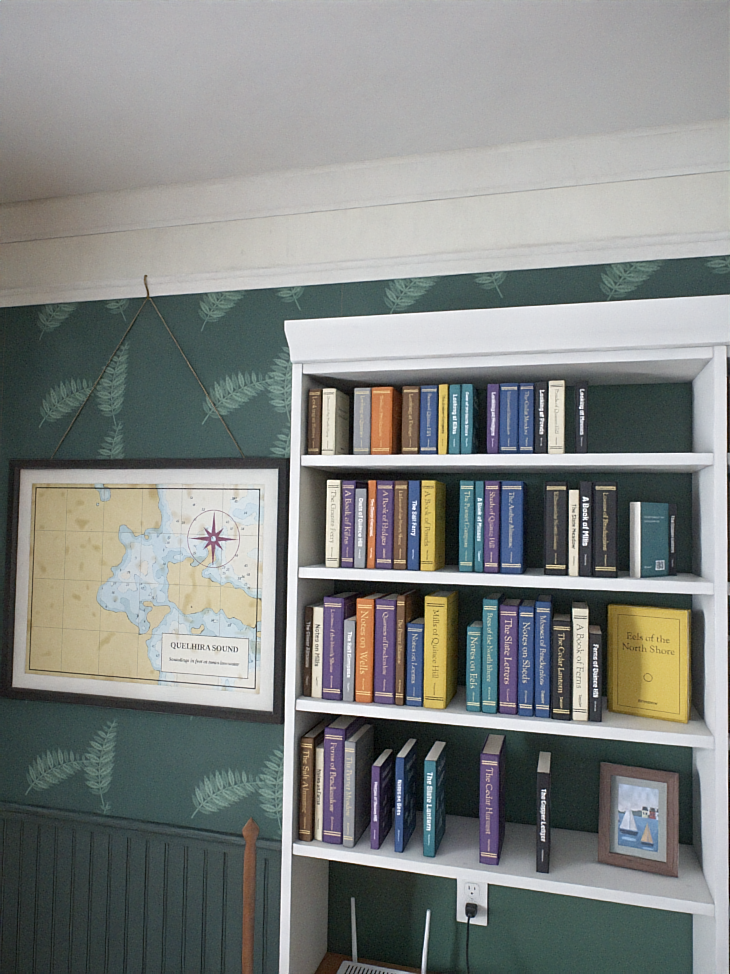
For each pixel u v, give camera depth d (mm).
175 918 1911
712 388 1369
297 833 1565
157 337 2010
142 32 1336
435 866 1454
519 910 1649
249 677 1886
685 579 1408
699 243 1638
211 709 1890
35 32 1341
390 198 1839
